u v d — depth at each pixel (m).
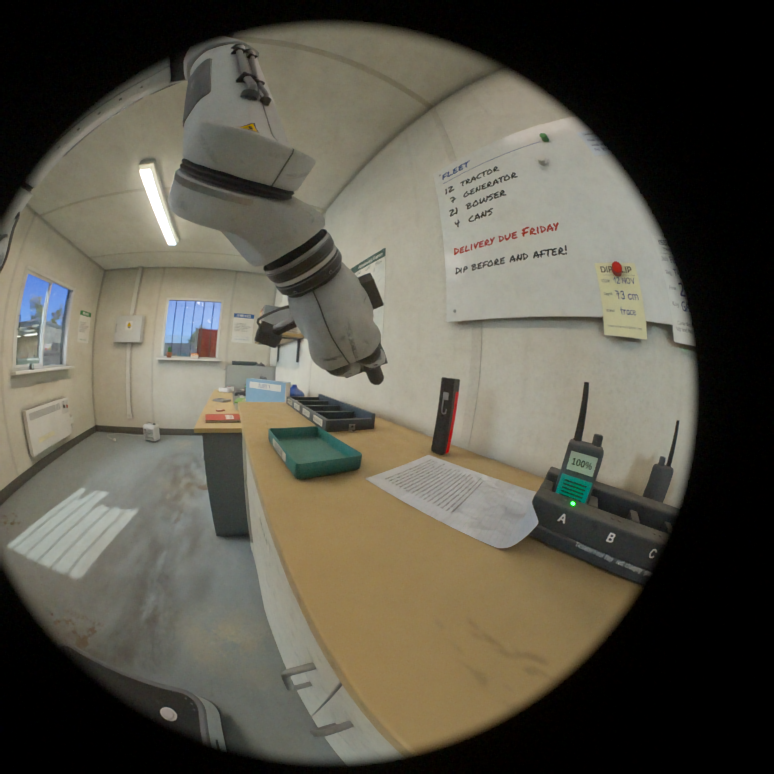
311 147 0.766
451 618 0.097
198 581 0.731
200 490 1.568
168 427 2.630
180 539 0.980
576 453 0.149
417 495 0.303
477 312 0.461
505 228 0.334
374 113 0.476
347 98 0.394
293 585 0.149
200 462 2.060
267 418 0.712
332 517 0.249
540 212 0.232
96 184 0.465
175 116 0.309
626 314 0.120
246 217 0.097
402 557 0.179
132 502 1.129
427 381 0.658
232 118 0.052
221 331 2.799
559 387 0.295
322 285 0.153
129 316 2.077
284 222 0.105
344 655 0.078
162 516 1.121
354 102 0.417
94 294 1.715
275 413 0.795
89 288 1.558
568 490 0.150
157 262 2.076
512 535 0.173
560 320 0.280
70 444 1.404
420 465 0.417
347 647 0.084
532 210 0.249
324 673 0.089
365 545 0.200
